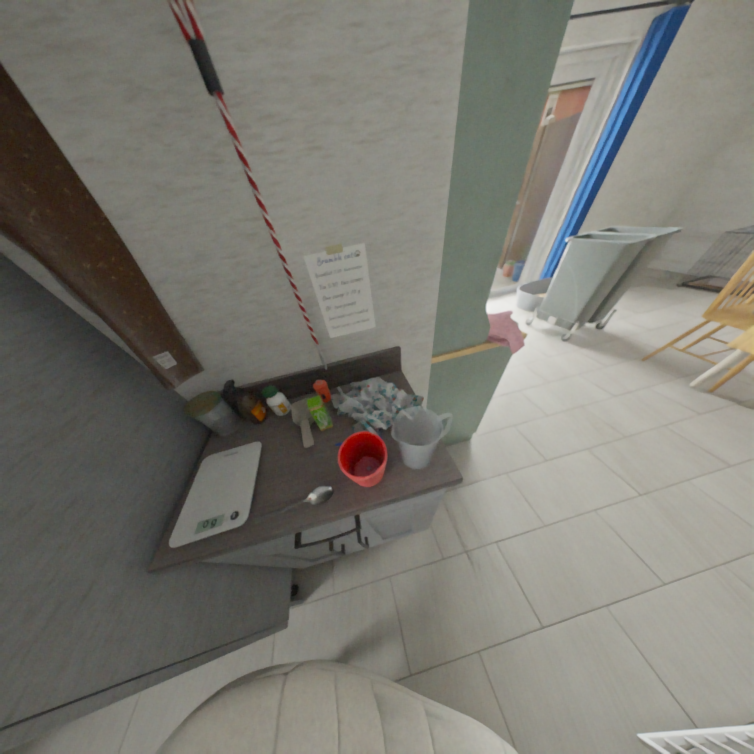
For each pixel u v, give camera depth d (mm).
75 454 359
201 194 343
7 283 334
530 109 396
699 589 816
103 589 350
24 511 295
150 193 330
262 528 410
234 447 576
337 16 264
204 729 336
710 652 713
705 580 830
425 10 275
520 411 1553
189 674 854
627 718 652
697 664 701
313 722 379
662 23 1554
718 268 2506
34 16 226
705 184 2452
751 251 2290
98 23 236
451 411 1117
